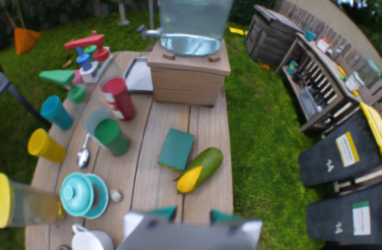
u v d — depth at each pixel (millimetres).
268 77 1914
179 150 340
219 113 458
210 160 309
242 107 1512
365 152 523
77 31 2185
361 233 354
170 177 333
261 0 2504
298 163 1254
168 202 300
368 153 497
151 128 393
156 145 370
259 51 1919
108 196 272
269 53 1923
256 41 1914
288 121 1537
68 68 1471
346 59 1054
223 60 351
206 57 346
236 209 976
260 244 811
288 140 1405
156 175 329
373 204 359
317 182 953
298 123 1550
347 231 474
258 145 1311
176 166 320
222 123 439
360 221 407
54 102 288
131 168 326
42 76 126
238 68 1900
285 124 1520
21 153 738
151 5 1248
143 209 281
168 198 305
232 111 1479
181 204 303
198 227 64
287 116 1567
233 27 2924
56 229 186
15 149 727
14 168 610
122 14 2113
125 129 377
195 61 329
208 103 444
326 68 1013
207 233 58
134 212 79
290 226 922
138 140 368
